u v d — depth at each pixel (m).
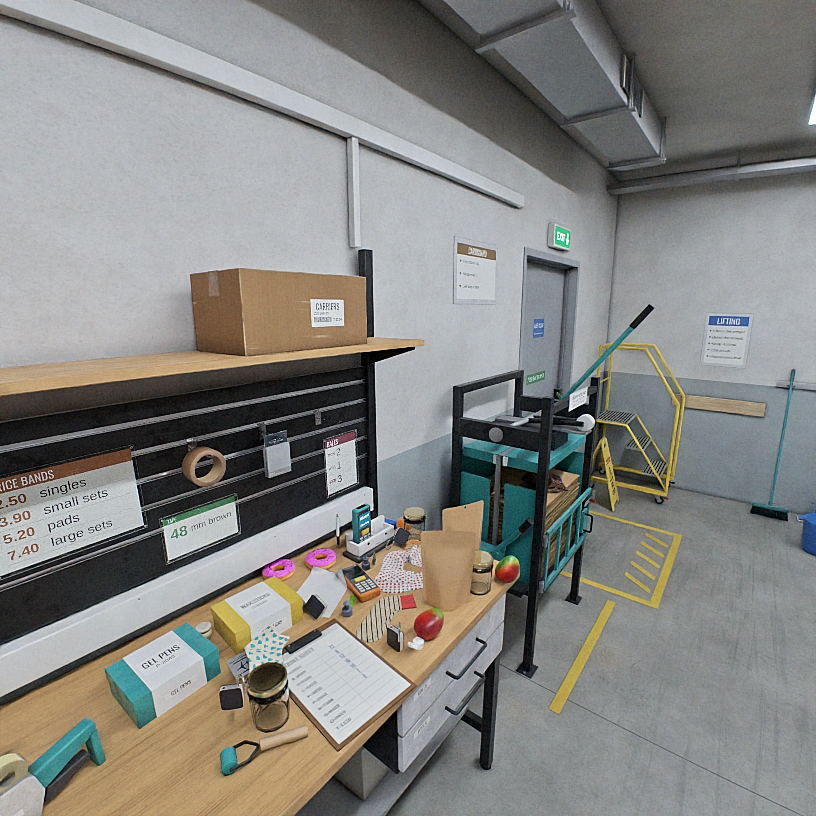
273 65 1.237
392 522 1.726
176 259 1.112
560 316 3.594
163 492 1.122
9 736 0.837
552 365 3.596
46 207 0.884
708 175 3.347
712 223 3.718
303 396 1.444
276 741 0.833
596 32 1.620
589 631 2.372
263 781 0.779
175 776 0.781
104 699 0.941
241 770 0.798
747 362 3.740
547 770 1.627
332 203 1.482
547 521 2.100
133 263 1.034
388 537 1.625
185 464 1.104
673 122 2.751
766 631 2.316
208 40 1.084
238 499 1.302
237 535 1.315
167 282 1.102
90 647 0.998
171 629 1.170
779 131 2.801
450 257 2.074
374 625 1.191
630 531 3.453
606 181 3.806
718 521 3.583
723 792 1.509
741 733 1.736
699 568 2.930
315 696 0.962
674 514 3.725
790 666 2.068
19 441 0.869
